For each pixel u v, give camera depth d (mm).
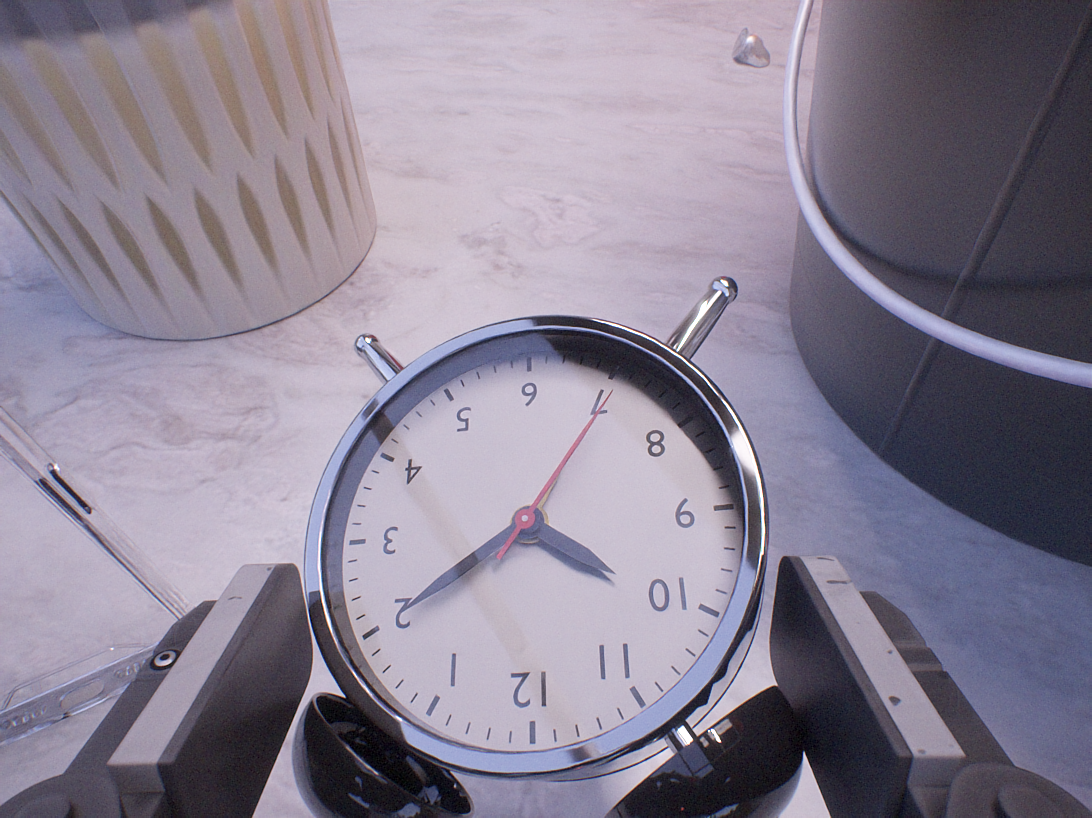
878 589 232
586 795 196
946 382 213
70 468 269
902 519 248
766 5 512
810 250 260
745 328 308
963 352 201
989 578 234
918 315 191
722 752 87
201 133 248
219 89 243
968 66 157
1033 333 180
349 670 105
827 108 221
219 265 285
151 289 288
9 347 310
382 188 380
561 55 472
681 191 373
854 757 81
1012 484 221
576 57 470
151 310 296
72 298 329
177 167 251
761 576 97
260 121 258
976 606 228
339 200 309
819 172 237
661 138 406
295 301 315
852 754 82
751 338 305
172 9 219
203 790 79
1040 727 205
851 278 215
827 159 227
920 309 192
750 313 314
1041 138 150
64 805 66
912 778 72
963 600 229
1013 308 180
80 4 209
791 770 91
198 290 291
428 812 97
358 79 457
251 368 300
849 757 83
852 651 84
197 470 267
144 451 273
